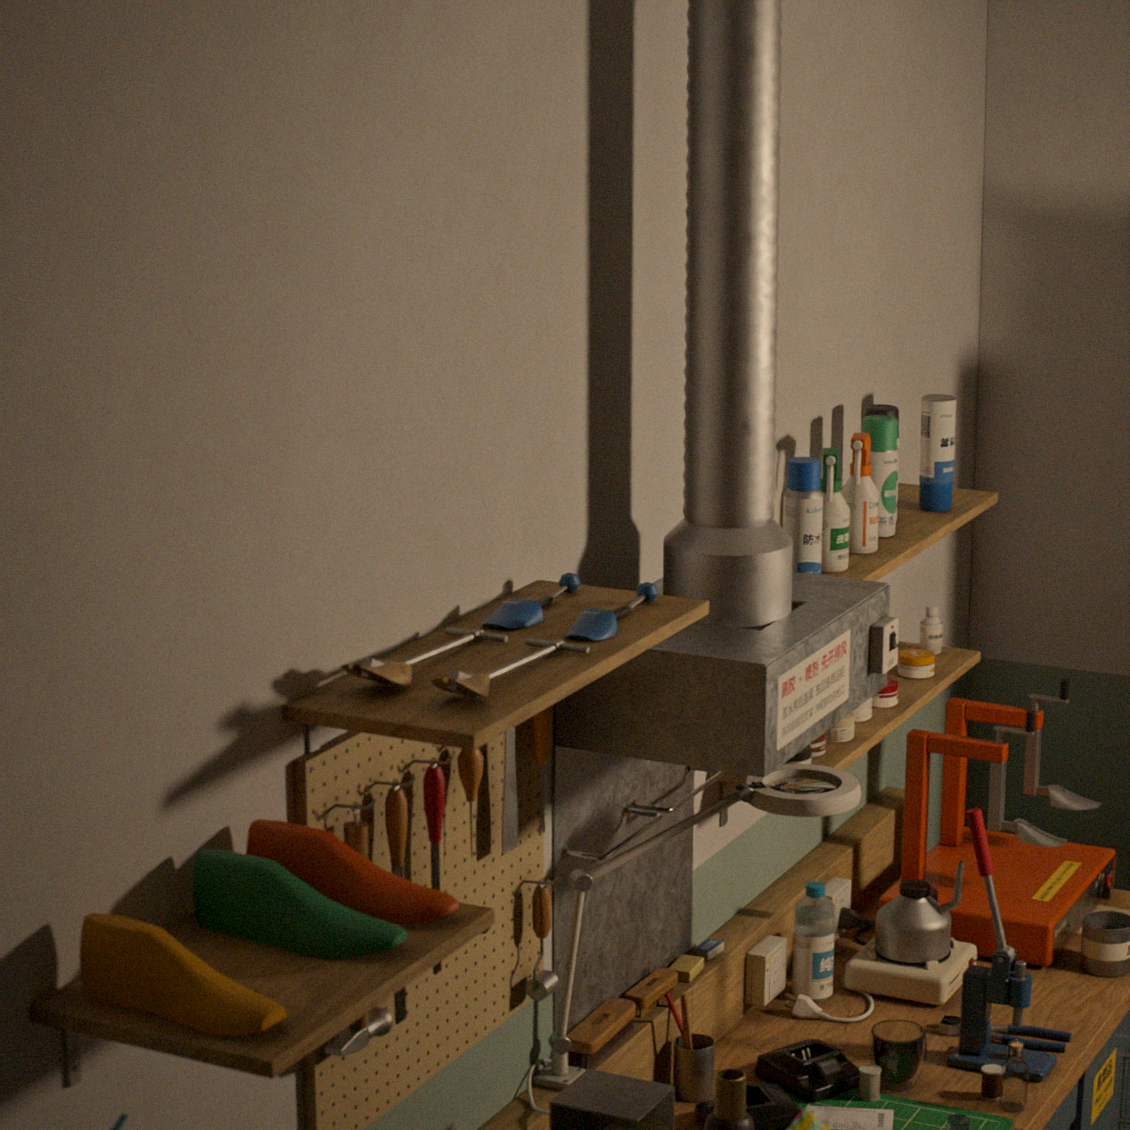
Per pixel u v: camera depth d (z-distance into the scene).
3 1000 2.535
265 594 2.887
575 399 3.519
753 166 3.468
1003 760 4.369
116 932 2.566
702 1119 3.768
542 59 3.331
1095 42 4.832
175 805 2.772
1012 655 5.164
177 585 2.733
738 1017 4.134
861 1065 3.977
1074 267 4.943
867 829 4.617
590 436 3.572
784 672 3.461
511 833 3.387
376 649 3.117
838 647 3.634
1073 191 4.912
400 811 3.095
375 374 3.047
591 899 3.724
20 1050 2.567
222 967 2.671
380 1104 3.204
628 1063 3.765
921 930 4.196
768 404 3.565
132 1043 2.522
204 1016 2.507
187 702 2.772
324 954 2.692
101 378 2.576
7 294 2.430
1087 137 4.878
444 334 3.182
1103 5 4.810
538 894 3.474
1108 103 4.846
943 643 5.059
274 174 2.811
